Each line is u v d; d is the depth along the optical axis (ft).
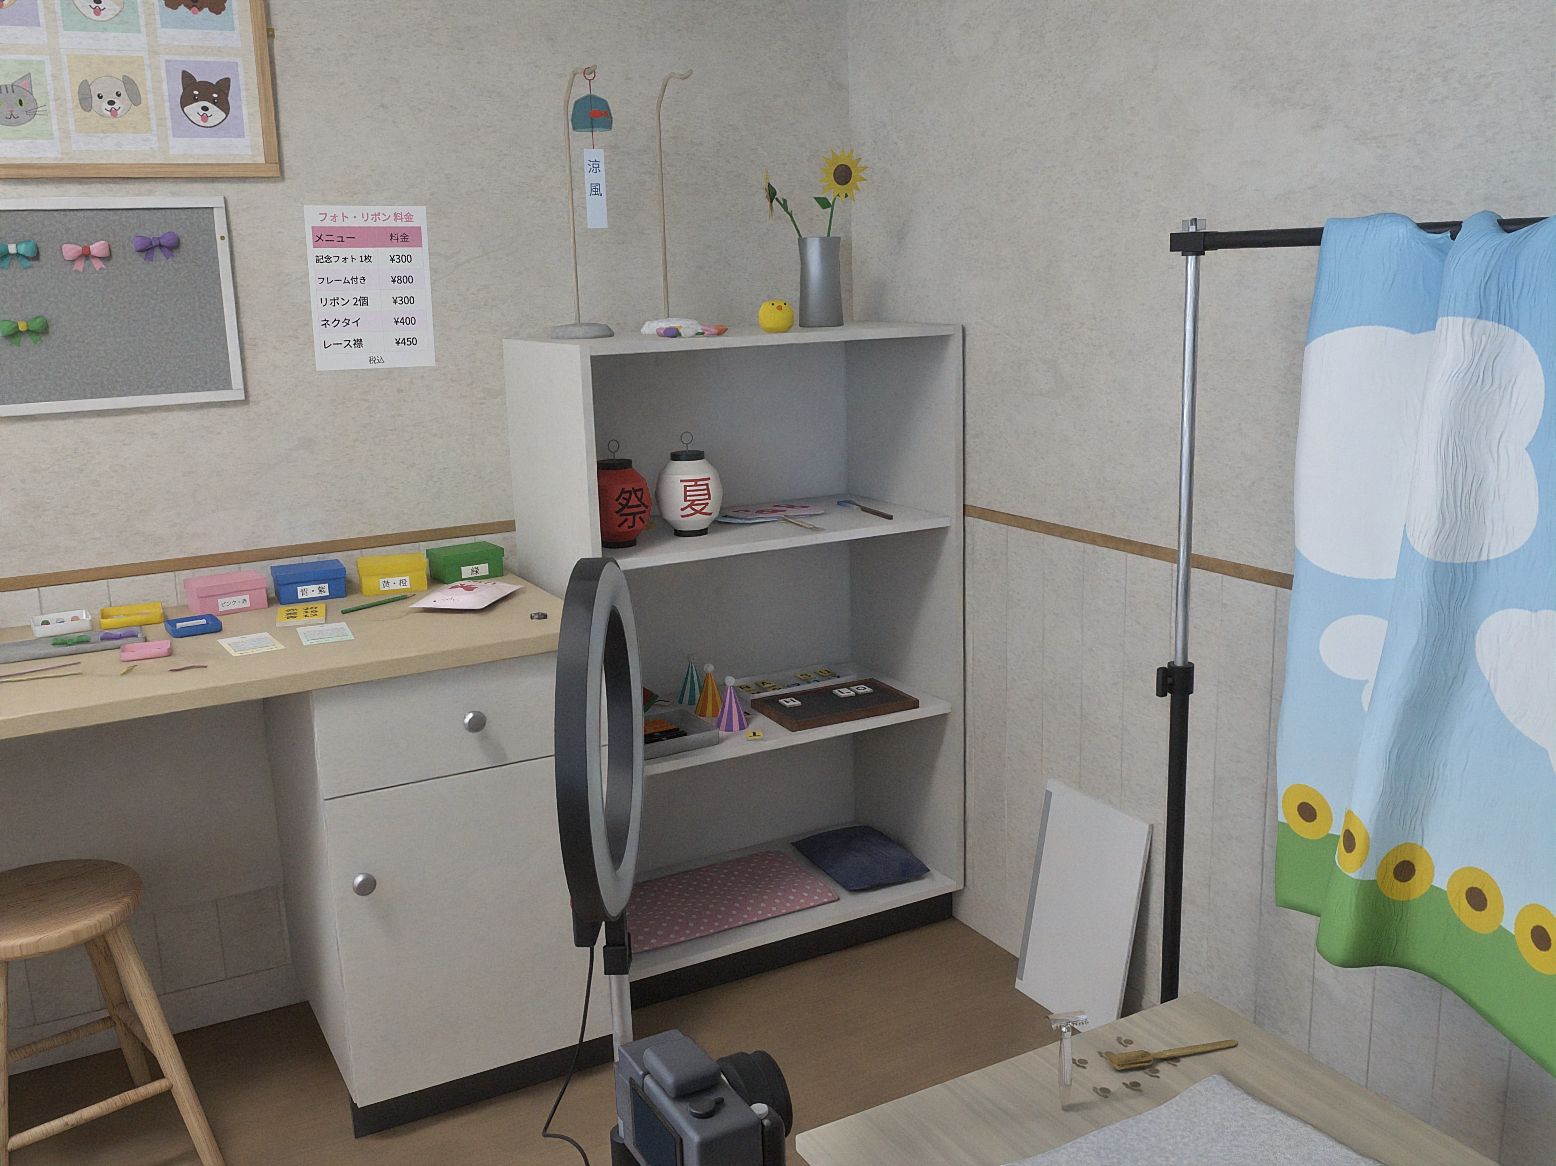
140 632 7.226
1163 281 7.058
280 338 7.902
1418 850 5.229
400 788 6.823
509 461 8.670
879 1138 5.023
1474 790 5.053
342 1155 7.066
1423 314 5.051
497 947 7.218
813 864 9.618
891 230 9.120
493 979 7.238
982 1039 7.966
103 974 7.260
